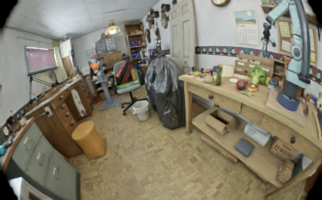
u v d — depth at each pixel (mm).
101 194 575
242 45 749
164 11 1412
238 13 581
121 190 652
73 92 1380
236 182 531
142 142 1224
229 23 746
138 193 633
